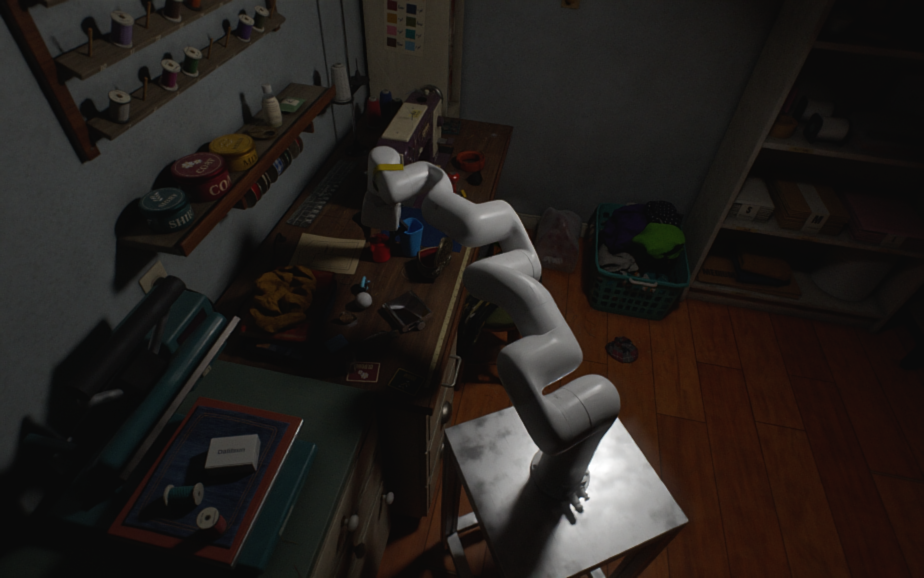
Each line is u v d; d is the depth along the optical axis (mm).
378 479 1271
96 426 747
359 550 1097
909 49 1625
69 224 878
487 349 2218
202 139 1181
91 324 961
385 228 1362
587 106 2329
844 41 1651
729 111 2223
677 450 1917
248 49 1294
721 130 2286
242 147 1152
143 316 607
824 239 2118
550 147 2502
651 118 2310
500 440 1141
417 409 1140
